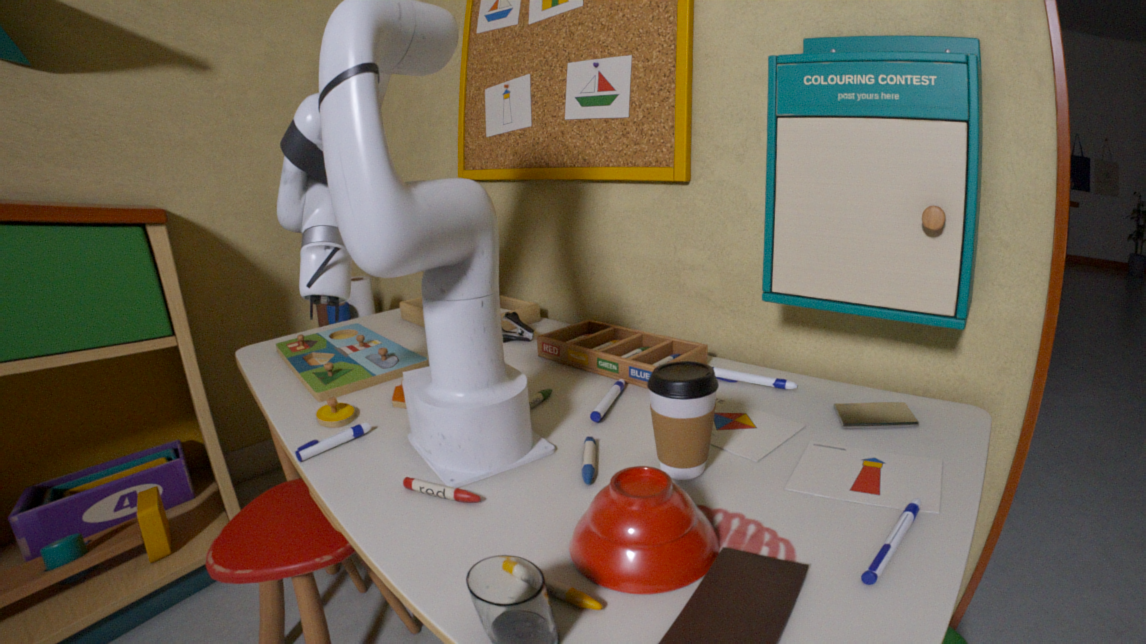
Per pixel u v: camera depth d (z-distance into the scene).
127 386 0.824
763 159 0.781
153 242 0.614
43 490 0.777
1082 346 2.426
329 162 0.358
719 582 0.347
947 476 0.488
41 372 0.766
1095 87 4.758
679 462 0.490
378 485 0.427
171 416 0.875
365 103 0.353
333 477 0.416
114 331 0.595
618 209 0.932
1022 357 0.627
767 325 0.818
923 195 0.551
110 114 0.790
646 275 0.922
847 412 0.640
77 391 0.789
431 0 1.172
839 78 0.577
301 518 0.595
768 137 0.634
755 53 0.759
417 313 0.949
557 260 1.029
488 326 0.491
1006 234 0.620
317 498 0.390
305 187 0.494
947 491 0.461
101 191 0.789
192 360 0.666
